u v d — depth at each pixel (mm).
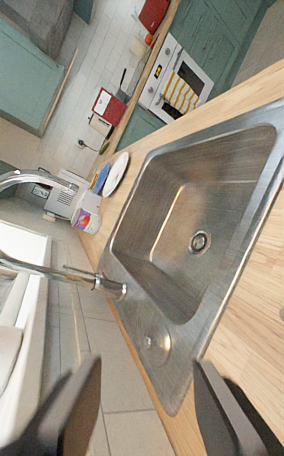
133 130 1609
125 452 216
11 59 1401
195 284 517
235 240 272
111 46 1913
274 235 232
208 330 254
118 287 470
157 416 272
